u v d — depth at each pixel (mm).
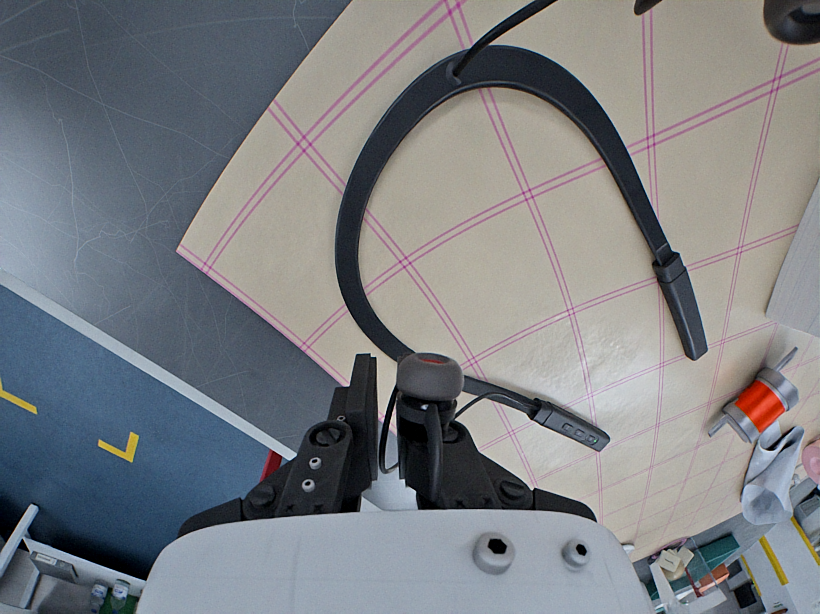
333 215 51
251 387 110
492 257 72
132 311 53
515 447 176
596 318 93
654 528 321
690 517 306
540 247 66
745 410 109
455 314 96
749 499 234
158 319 62
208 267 53
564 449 180
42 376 340
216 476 1071
